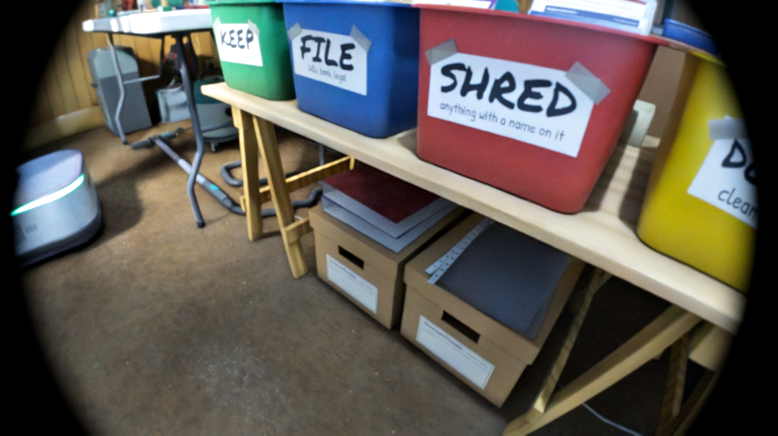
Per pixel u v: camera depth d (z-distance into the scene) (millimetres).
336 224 850
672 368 623
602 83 297
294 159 1761
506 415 700
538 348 567
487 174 431
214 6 707
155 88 2192
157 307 885
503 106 376
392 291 805
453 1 730
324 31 525
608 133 320
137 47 2099
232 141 1932
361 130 570
